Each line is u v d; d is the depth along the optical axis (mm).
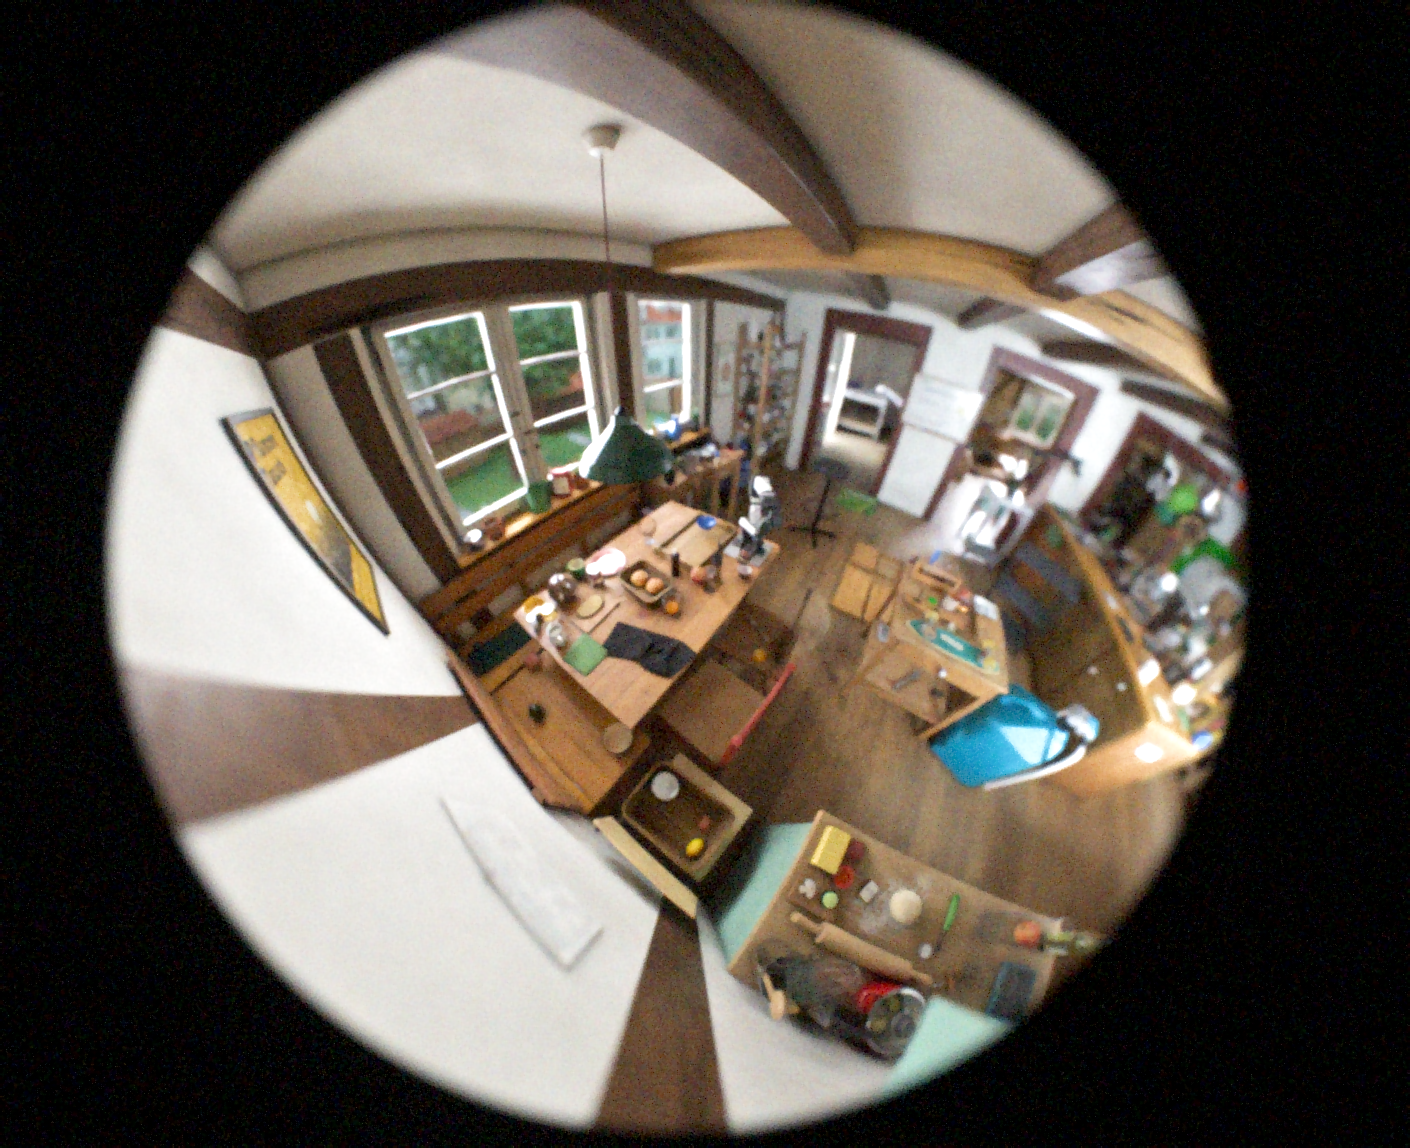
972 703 1103
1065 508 1979
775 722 1664
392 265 593
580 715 1294
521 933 201
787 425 3879
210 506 147
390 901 118
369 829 164
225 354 201
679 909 664
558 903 308
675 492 2265
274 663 179
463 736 628
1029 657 1727
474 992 94
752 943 433
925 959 310
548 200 663
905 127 220
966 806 1099
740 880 855
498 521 1434
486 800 453
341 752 205
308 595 326
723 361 2483
